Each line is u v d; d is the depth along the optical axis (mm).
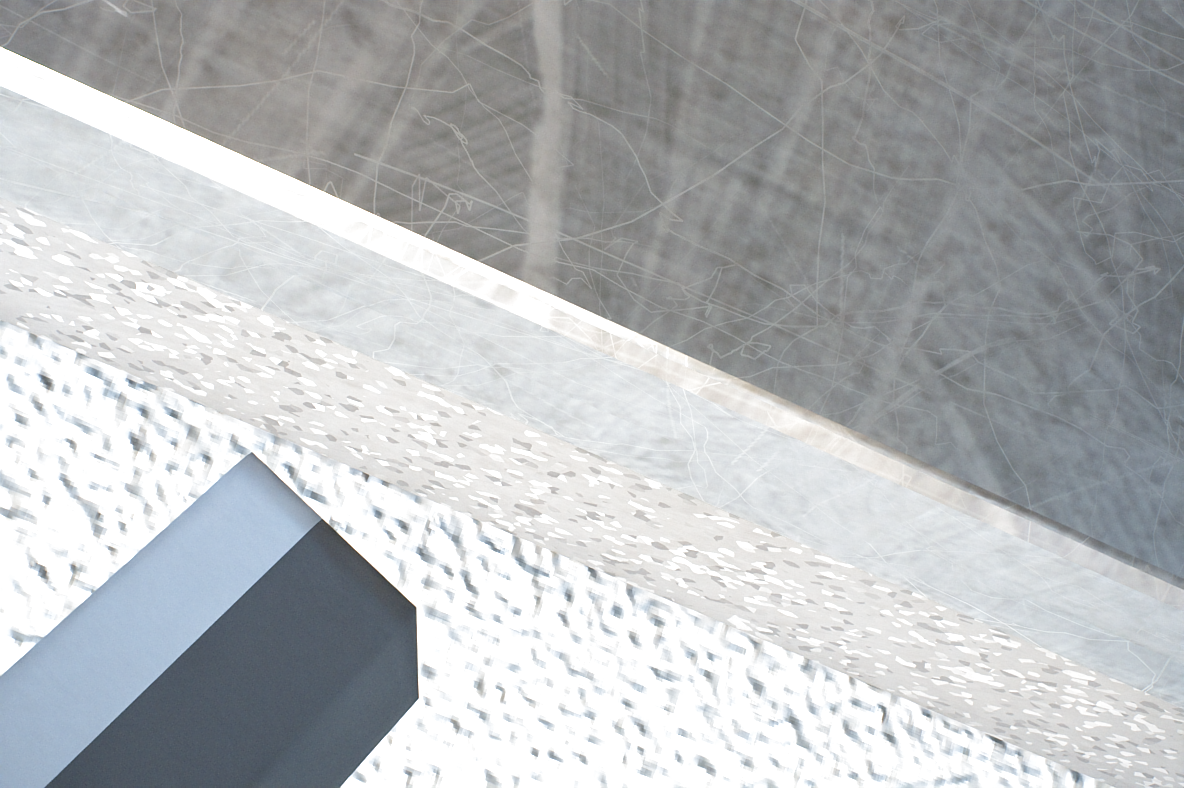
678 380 320
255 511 75
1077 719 410
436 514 418
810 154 329
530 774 413
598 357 319
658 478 350
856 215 330
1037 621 358
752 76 328
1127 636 356
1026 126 341
